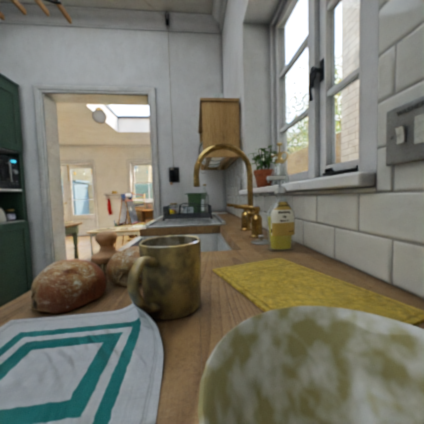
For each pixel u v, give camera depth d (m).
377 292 0.344
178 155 2.271
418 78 0.313
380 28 0.373
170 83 2.227
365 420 0.136
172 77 2.226
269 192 0.880
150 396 0.173
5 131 1.917
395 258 0.358
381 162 0.380
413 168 0.325
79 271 0.331
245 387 0.132
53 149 2.236
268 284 0.377
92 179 6.574
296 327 0.165
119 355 0.220
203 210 1.920
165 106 2.233
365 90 0.416
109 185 6.407
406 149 0.323
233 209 1.883
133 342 0.239
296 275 0.416
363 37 0.417
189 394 0.175
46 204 2.148
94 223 6.657
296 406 0.142
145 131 5.192
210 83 2.268
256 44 1.380
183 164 2.281
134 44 2.174
